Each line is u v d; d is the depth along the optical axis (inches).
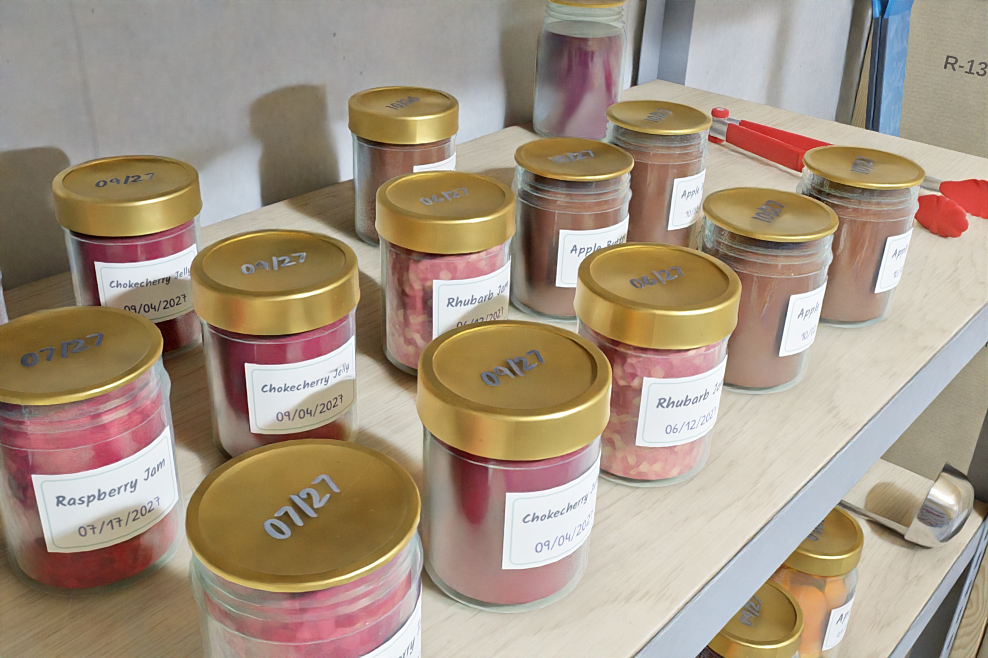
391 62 33.00
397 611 12.40
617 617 16.06
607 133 27.12
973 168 35.79
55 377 14.61
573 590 16.55
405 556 12.15
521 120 39.27
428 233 20.14
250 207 30.58
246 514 12.15
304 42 30.05
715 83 50.15
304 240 19.10
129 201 20.18
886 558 38.13
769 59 53.80
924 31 61.29
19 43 23.73
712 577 17.13
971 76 60.44
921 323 25.29
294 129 30.87
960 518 36.89
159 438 15.57
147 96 26.72
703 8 46.86
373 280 26.12
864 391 22.35
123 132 26.54
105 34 25.26
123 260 20.72
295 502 12.42
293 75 30.15
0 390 14.16
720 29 48.72
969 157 36.84
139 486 15.41
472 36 35.54
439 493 15.36
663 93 42.55
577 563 16.50
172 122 27.56
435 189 21.68
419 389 15.07
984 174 35.28
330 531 11.95
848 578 31.71
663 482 18.78
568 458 14.94
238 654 11.98
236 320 17.10
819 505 20.43
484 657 15.23
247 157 29.87
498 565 15.39
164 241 21.05
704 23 47.38
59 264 26.42
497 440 14.23
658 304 17.40
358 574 11.32
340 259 18.43
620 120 26.34
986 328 27.35
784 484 19.28
